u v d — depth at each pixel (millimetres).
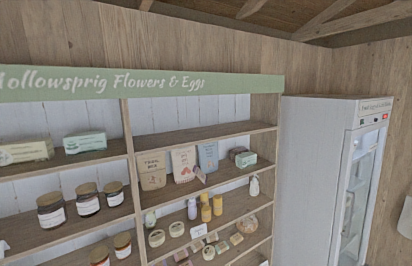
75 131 847
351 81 1825
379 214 1753
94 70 609
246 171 1150
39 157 650
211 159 1126
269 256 1424
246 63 1345
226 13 1249
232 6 1193
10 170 588
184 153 1017
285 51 1552
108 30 865
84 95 605
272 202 1302
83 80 598
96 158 682
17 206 780
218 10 1205
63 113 813
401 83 1514
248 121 1368
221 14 1249
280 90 1131
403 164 1562
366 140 1464
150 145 827
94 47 846
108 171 949
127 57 925
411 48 1441
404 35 1466
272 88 1090
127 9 892
